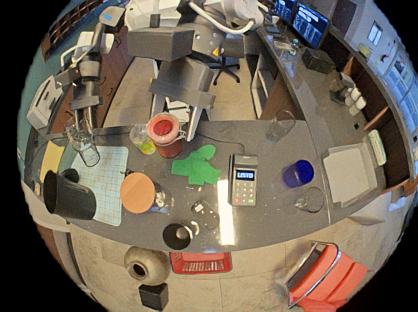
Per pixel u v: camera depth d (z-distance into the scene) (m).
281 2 1.146
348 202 0.436
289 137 0.606
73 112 0.885
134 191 0.372
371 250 0.794
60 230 0.626
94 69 0.258
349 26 2.249
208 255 0.987
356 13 1.590
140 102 1.657
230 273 0.914
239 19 0.220
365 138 0.641
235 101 1.717
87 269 0.624
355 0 1.219
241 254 1.004
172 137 0.238
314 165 0.551
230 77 1.911
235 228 0.438
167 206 0.458
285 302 0.699
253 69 2.034
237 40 1.591
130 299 0.595
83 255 0.719
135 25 0.391
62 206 0.226
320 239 1.035
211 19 0.159
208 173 0.518
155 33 0.110
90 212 0.367
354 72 0.751
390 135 0.521
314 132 0.627
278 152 0.571
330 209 0.463
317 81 0.819
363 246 0.880
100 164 0.495
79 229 0.875
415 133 1.509
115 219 0.405
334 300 0.324
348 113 0.717
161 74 0.215
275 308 0.667
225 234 0.427
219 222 0.412
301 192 0.499
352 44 0.659
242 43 1.573
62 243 0.578
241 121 0.627
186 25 0.171
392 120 0.492
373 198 0.467
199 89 0.214
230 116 1.614
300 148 0.584
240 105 1.693
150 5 0.348
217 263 0.898
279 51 0.945
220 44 0.204
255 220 0.452
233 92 1.782
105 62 1.287
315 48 0.898
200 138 0.581
